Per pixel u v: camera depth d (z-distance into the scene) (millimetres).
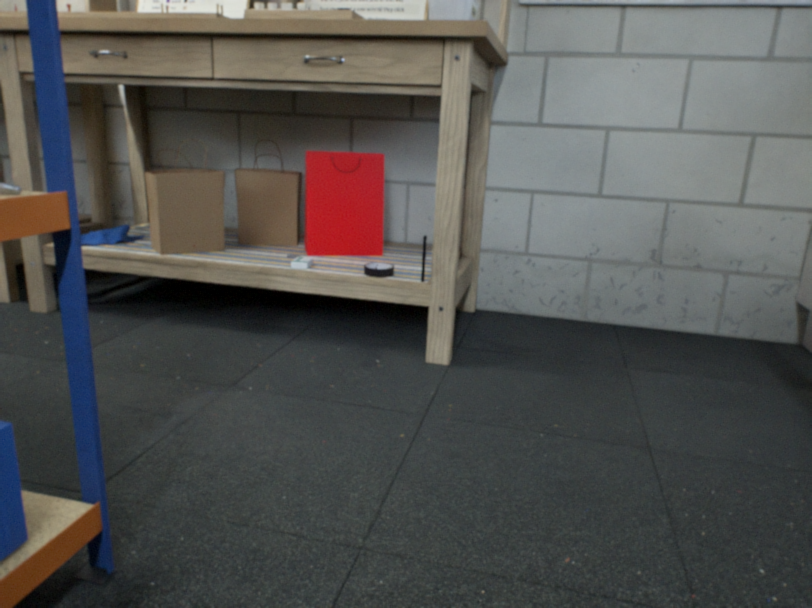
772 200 2009
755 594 925
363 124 2257
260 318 2107
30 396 1453
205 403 1460
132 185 2489
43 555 773
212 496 1102
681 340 2087
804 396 1668
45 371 1596
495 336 2037
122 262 1947
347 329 2037
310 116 2297
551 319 2254
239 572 920
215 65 1697
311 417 1415
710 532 1067
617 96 2036
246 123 2360
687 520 1098
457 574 937
